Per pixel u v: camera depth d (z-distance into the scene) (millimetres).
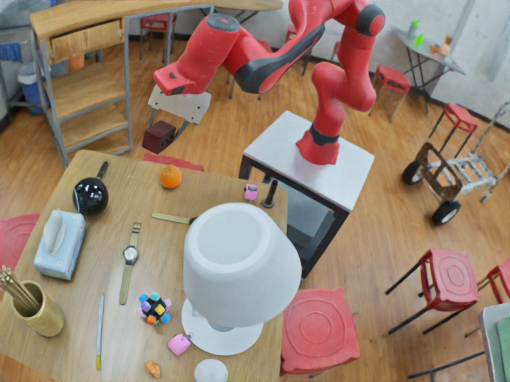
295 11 669
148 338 636
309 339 979
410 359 1415
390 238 1970
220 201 943
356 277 1727
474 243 2102
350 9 739
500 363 695
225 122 2424
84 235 768
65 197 831
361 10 719
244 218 462
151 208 876
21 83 1843
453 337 1529
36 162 1795
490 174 2371
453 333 1548
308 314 1042
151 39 2976
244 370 633
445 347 1479
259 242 432
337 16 787
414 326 1559
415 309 1637
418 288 1741
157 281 737
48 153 1870
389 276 1768
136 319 660
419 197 2311
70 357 550
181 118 2361
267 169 1239
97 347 581
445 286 1216
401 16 2986
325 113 1127
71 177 883
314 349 958
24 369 981
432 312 1636
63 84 1648
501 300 1299
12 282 415
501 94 3524
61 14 1239
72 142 1639
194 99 703
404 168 2519
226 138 2299
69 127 1716
